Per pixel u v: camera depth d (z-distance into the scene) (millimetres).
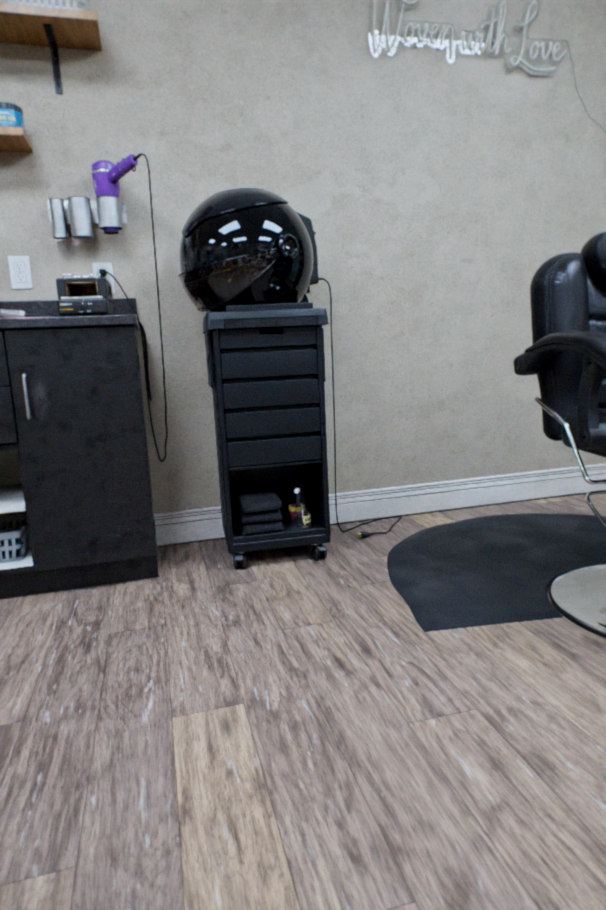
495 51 2429
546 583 1835
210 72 2201
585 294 1689
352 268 2447
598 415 1532
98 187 2074
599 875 855
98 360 1851
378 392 2560
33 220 2132
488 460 2747
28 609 1863
